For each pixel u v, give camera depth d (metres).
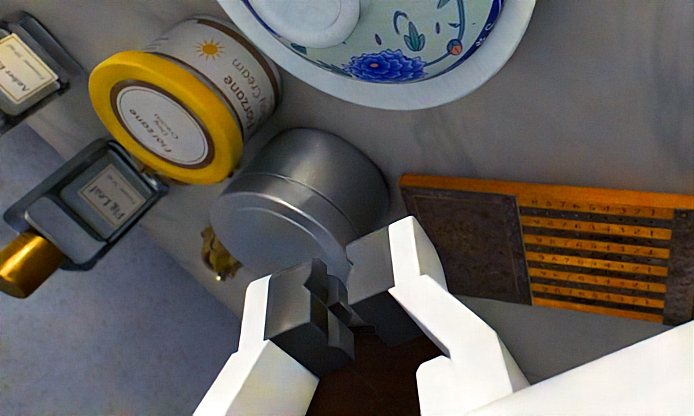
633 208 0.254
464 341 0.083
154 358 0.435
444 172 0.287
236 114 0.244
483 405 0.070
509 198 0.271
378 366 0.375
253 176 0.262
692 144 0.234
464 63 0.159
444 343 0.084
